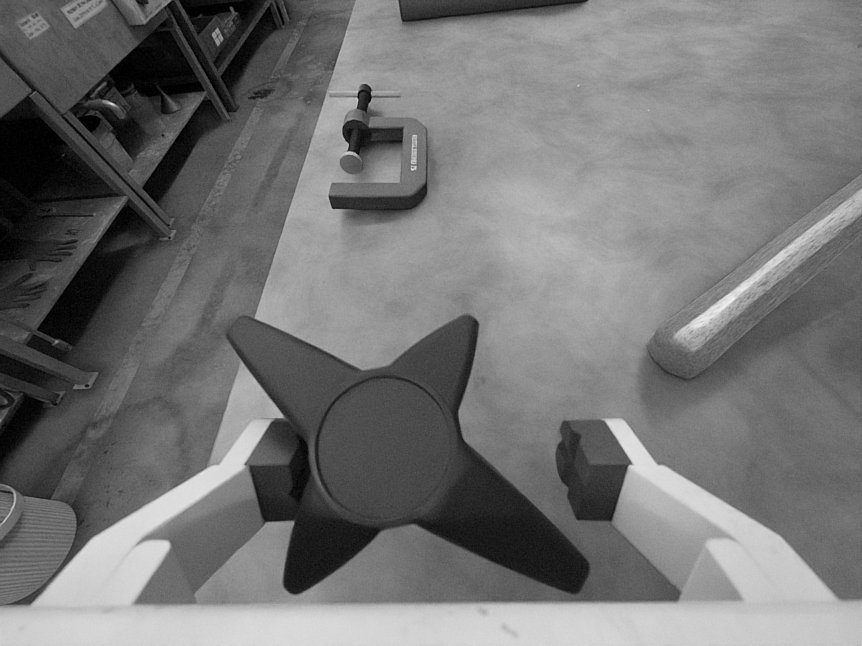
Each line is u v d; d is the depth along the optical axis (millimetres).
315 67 2445
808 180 253
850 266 211
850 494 150
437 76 385
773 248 178
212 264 1483
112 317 1371
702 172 267
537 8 465
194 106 1900
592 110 324
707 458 162
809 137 279
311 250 256
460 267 236
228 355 1233
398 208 267
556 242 241
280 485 77
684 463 162
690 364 163
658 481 71
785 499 151
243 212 1653
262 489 78
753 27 386
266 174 1803
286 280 242
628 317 205
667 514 70
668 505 69
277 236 1544
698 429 169
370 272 240
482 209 264
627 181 268
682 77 342
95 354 1282
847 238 173
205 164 1900
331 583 148
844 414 167
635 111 318
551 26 431
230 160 1900
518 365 194
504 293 221
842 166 258
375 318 219
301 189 296
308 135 1973
